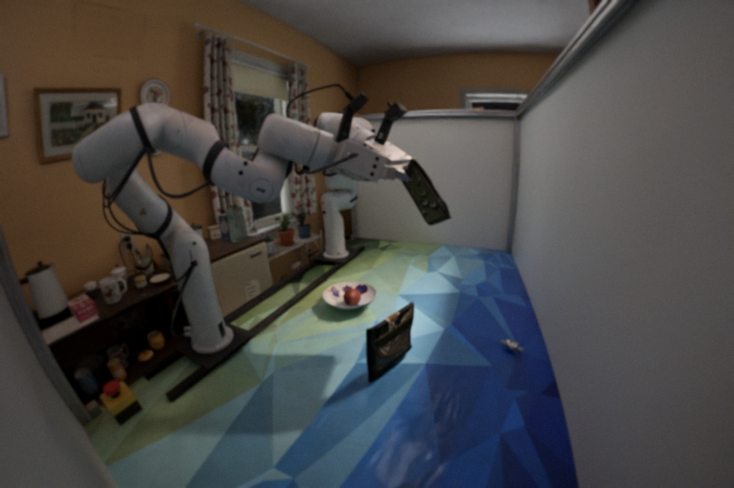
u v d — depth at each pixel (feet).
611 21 0.751
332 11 5.701
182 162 4.480
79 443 0.725
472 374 1.834
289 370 1.975
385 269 3.942
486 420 1.418
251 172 1.368
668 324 0.598
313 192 8.318
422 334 2.388
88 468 0.589
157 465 1.039
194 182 4.820
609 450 0.734
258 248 4.681
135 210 1.461
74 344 2.770
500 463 1.115
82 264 2.937
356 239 5.548
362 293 3.076
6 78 1.382
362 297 3.029
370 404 1.647
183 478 1.009
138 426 1.261
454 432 1.372
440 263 4.084
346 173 1.664
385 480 1.119
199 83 4.379
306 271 3.935
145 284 3.219
